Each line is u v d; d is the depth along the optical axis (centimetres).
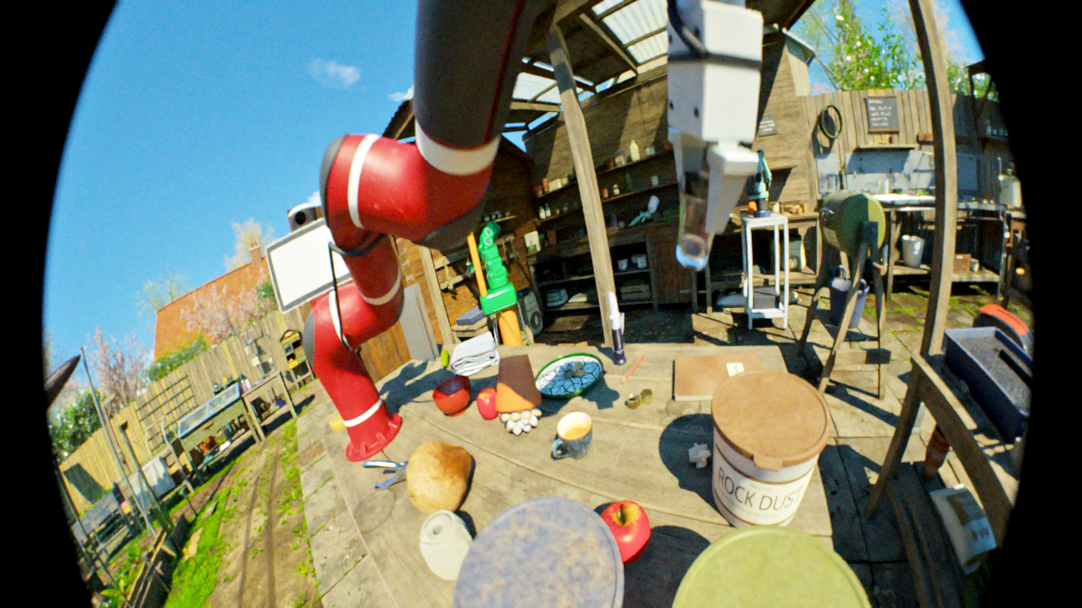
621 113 297.3
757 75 12.3
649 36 181.9
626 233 293.4
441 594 28.6
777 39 153.2
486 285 335.7
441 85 15.0
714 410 27.3
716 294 296.4
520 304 310.1
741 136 15.1
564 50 116.0
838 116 143.0
